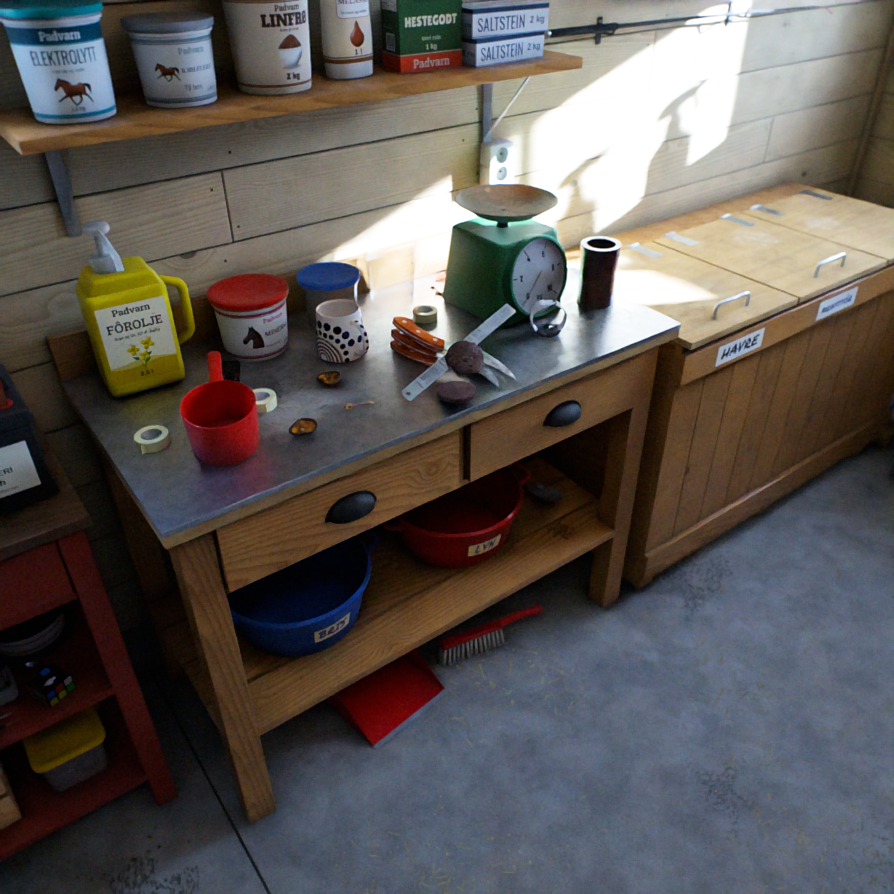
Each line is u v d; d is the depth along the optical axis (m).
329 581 1.871
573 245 2.218
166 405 1.449
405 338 1.580
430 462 1.466
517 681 1.984
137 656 1.969
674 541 2.153
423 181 1.823
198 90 1.278
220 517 1.214
